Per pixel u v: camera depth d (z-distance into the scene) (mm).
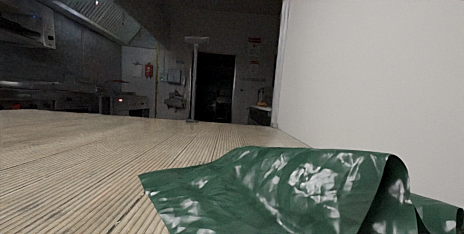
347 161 198
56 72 2894
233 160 340
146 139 541
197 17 4444
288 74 892
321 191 189
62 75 2991
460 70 248
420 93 288
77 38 3232
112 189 255
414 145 290
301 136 688
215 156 428
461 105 243
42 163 330
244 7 4232
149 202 229
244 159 325
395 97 325
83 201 225
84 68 3402
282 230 193
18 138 474
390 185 191
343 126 452
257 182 257
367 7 411
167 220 192
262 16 4476
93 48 3590
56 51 2881
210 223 180
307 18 723
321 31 601
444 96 260
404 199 183
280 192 218
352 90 430
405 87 310
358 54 422
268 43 4537
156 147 466
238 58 4554
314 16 663
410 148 295
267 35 4519
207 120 8448
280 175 236
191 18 4443
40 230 181
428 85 279
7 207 213
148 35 4425
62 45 2971
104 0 3191
